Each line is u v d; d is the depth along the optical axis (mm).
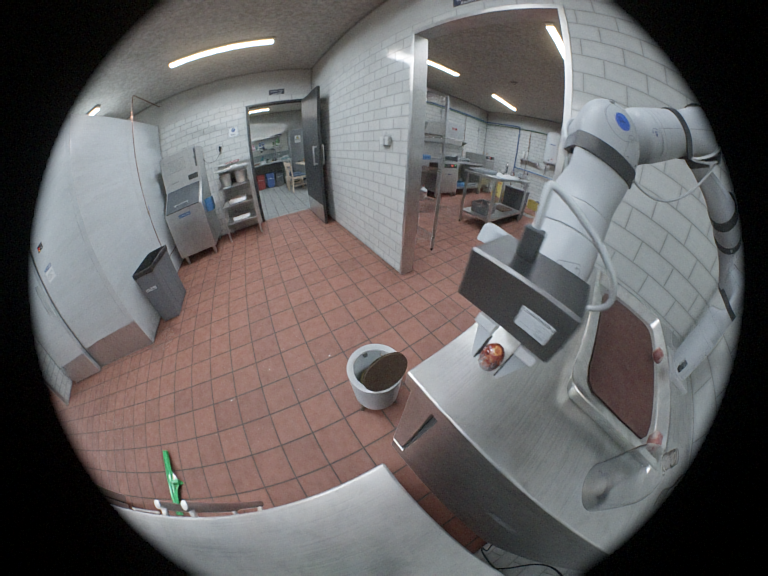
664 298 265
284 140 5549
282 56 1385
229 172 2349
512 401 205
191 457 473
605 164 81
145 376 731
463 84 2687
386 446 799
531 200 4635
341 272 1979
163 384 766
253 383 1005
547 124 3266
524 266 86
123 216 751
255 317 1451
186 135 1536
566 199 65
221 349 1157
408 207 1569
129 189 796
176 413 652
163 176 1396
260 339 1287
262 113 4391
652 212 267
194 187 1761
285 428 820
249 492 459
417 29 656
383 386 691
